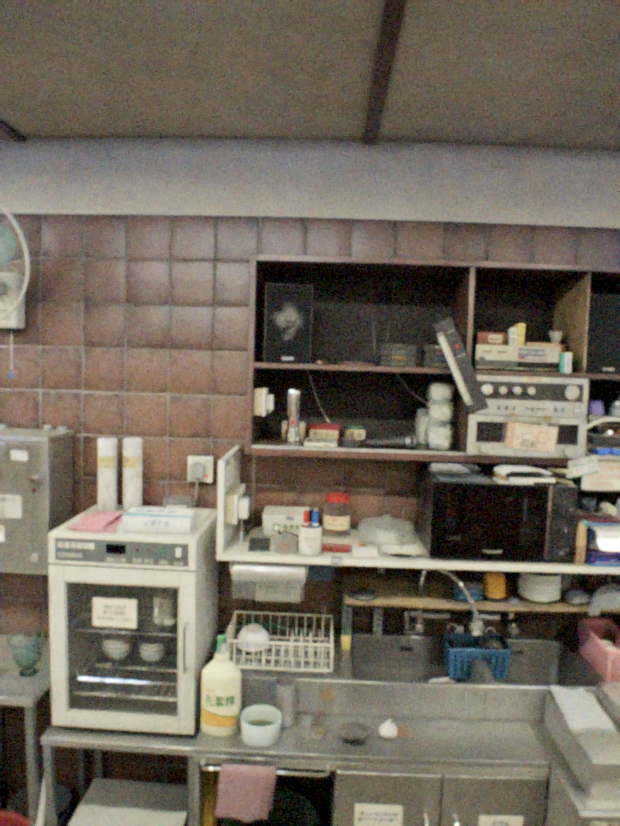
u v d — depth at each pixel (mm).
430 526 1901
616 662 1912
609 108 1784
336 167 2165
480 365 2005
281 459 2249
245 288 2207
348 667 2000
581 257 2160
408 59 1555
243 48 1525
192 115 1967
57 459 2123
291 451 2022
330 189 2172
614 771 1530
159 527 1904
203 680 1790
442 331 1914
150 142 2180
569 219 2152
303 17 1375
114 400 2253
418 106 1844
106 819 2022
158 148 2180
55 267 2224
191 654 1870
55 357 2249
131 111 1941
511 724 1882
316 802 2346
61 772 2373
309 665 2013
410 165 2156
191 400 2244
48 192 2205
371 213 2173
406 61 1566
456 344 1907
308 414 2358
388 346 2000
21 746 2371
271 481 2257
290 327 2018
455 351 1913
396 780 1711
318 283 2320
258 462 2253
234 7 1341
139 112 1948
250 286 1986
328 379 2345
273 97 1815
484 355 1999
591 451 2054
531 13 1316
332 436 2216
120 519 2036
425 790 1711
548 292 2294
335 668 2001
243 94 1799
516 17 1336
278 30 1435
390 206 2169
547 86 1667
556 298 2242
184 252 2205
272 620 2296
